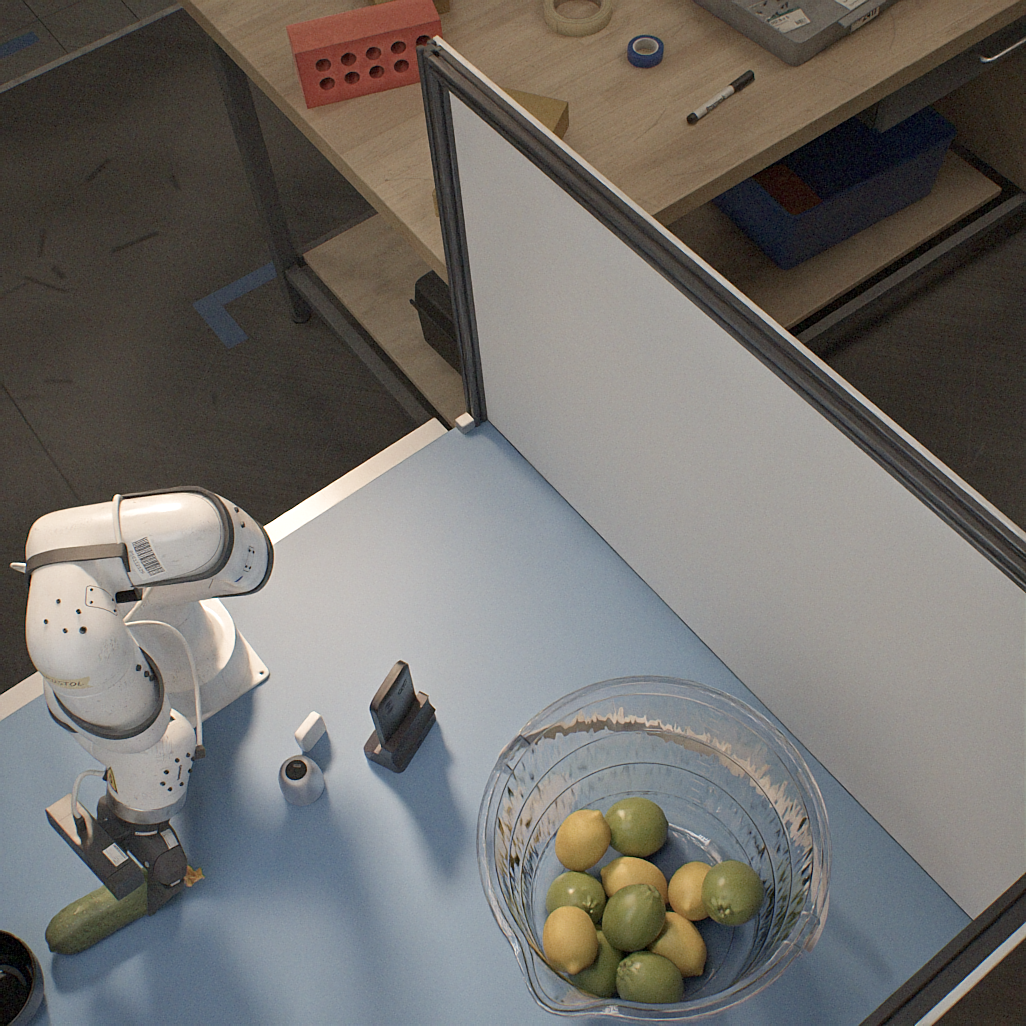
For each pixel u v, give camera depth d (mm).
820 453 1105
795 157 2801
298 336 2861
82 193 3118
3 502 2665
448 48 1246
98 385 2813
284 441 2716
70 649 1094
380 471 1728
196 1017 1374
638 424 1373
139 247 3019
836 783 1478
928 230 2683
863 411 1007
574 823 1381
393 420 2733
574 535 1661
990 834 1247
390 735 1457
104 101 3284
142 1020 1374
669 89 1978
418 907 1424
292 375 2806
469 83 1226
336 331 2639
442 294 2429
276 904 1432
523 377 1566
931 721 1215
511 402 1648
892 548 1097
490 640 1589
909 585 1109
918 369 2746
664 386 1273
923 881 1416
